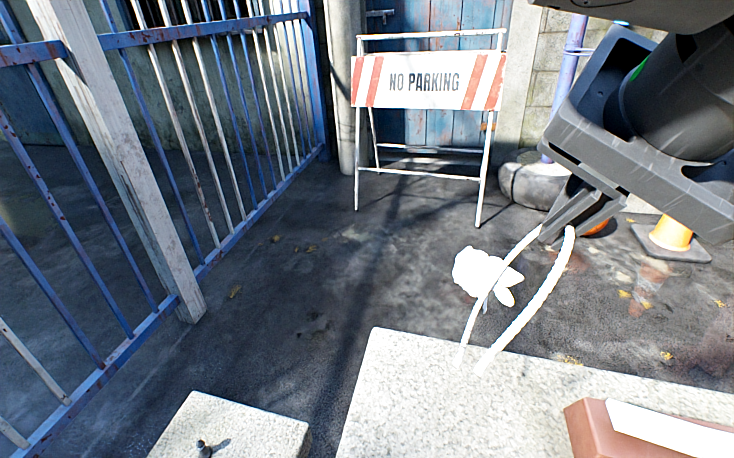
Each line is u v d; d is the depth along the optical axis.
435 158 2.763
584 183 0.227
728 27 0.116
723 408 0.337
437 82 1.774
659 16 0.108
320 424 1.076
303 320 1.436
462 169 2.556
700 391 0.352
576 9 0.117
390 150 2.783
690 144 0.148
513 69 2.209
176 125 1.323
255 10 2.428
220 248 1.630
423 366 0.398
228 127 3.069
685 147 0.150
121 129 1.068
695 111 0.137
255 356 1.304
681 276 1.497
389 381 0.385
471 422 0.343
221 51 2.721
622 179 0.170
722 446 0.252
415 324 1.378
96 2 2.814
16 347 0.875
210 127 3.125
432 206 2.139
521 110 2.317
